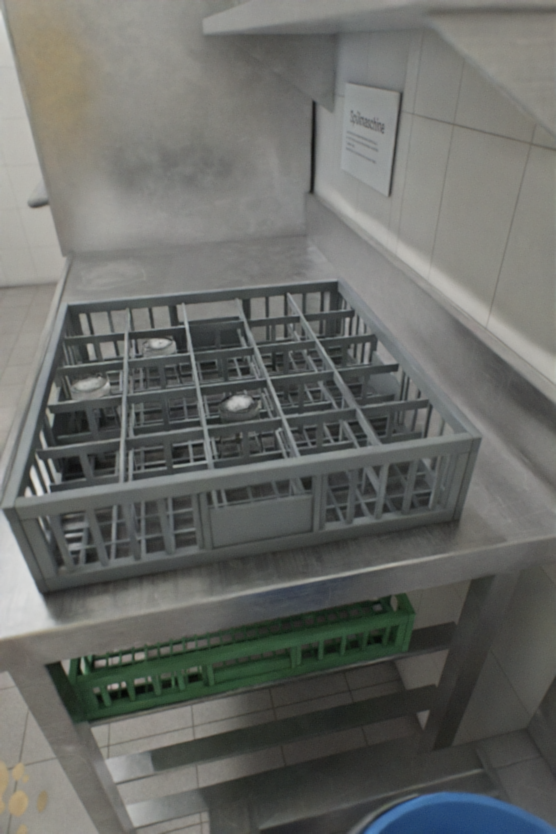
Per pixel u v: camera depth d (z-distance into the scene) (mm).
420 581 621
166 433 618
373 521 627
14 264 3590
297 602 592
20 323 3168
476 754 779
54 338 786
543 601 750
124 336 839
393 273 1040
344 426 718
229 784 1048
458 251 847
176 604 553
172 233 1549
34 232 3504
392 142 1010
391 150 1018
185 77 1341
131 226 1514
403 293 1008
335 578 582
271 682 807
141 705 770
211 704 1332
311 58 1247
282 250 1519
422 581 622
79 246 1515
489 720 949
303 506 589
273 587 570
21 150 3231
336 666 827
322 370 790
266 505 575
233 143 1449
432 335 916
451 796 500
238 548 601
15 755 1241
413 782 750
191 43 1304
